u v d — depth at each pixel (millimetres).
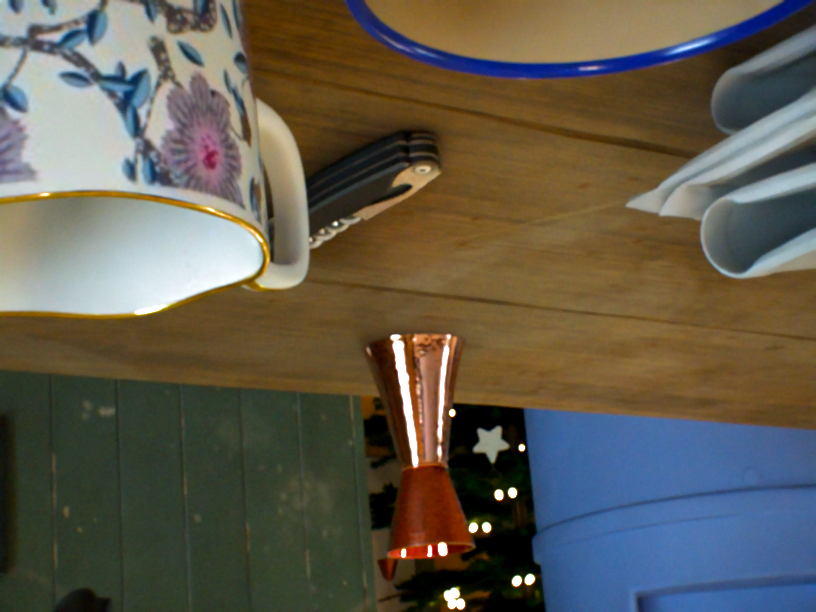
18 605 2146
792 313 858
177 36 360
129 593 2235
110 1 353
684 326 865
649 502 1879
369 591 2446
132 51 352
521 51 295
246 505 2372
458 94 554
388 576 2858
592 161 624
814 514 1856
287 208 441
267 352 845
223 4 376
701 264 762
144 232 422
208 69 364
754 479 1857
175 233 419
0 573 2137
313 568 2404
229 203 357
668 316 843
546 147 606
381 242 694
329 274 729
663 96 570
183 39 361
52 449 2232
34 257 418
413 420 833
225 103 366
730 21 288
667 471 1883
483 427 3017
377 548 5149
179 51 359
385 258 715
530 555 2816
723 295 815
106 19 352
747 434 1874
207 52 365
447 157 607
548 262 740
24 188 336
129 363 843
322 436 2475
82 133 342
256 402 2427
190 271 414
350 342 840
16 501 2182
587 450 1950
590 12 299
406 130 580
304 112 557
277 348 839
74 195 338
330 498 2453
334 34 503
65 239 422
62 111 343
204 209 350
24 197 336
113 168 342
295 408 2462
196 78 360
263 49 509
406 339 834
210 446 2364
